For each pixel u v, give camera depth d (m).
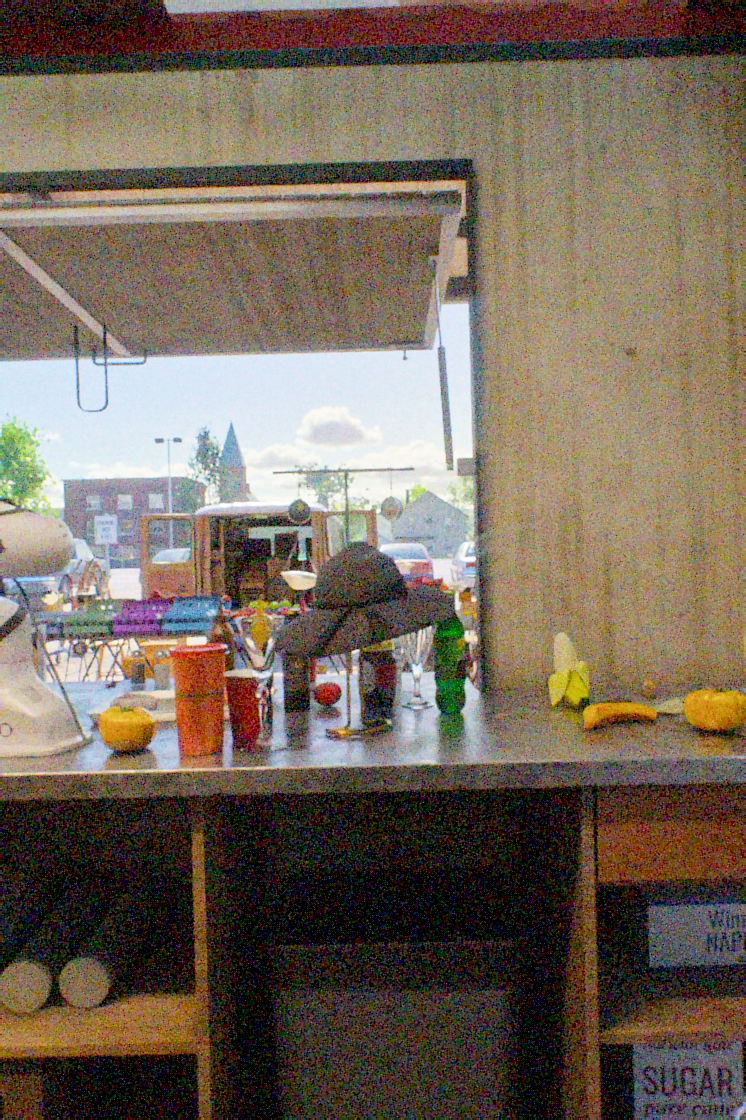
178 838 1.819
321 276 2.272
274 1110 1.823
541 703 1.635
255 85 1.814
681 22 1.840
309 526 14.007
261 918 1.752
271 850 1.818
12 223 1.901
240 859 1.524
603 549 1.812
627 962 1.441
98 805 1.820
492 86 1.811
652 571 1.811
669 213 1.809
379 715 1.557
